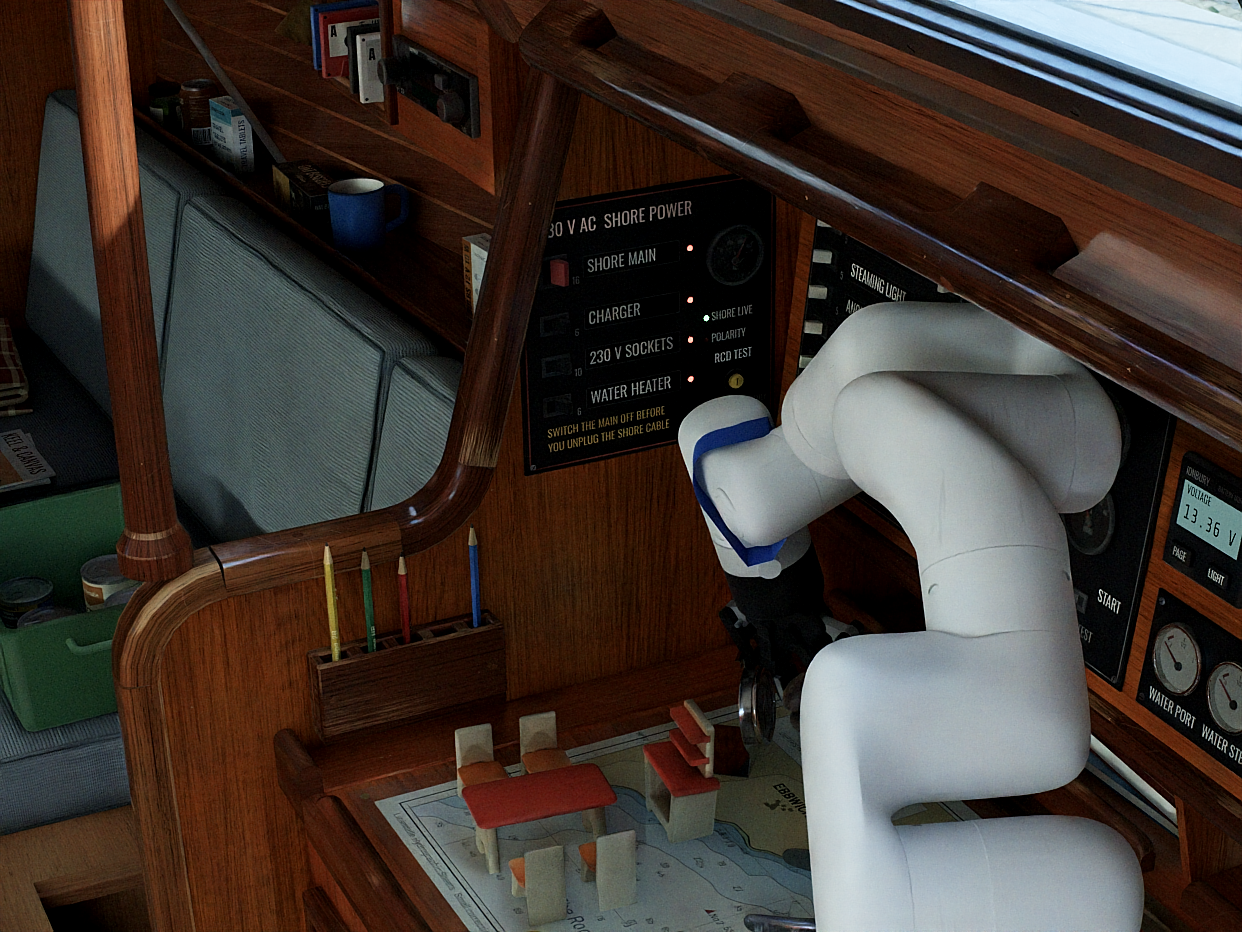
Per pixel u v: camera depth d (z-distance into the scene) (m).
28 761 2.616
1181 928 1.599
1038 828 1.154
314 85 3.398
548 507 1.865
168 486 1.697
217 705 1.798
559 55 1.446
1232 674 1.421
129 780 1.807
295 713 1.834
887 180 1.230
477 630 1.840
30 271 3.861
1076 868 1.133
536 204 1.735
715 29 1.294
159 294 3.274
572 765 1.823
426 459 2.495
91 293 3.541
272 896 1.897
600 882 1.624
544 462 1.842
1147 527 1.488
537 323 1.787
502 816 1.657
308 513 2.786
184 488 3.193
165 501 1.697
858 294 1.787
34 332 3.865
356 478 2.682
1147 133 0.889
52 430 3.470
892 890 1.125
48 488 3.301
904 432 1.242
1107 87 0.904
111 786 2.676
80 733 2.651
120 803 2.699
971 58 0.988
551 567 1.891
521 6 1.650
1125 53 0.915
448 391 2.492
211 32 3.675
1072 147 0.963
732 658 1.981
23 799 2.626
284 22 2.349
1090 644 1.556
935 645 1.185
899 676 1.168
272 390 2.875
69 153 3.626
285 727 1.835
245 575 1.749
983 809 1.752
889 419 1.251
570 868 1.689
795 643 1.794
